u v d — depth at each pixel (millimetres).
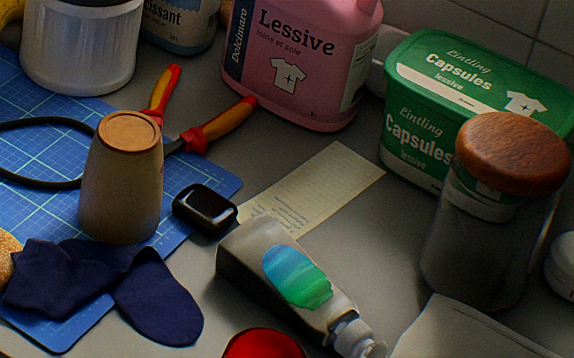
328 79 1431
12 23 1583
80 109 1467
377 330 1263
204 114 1486
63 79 1472
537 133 1233
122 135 1272
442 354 1215
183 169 1407
